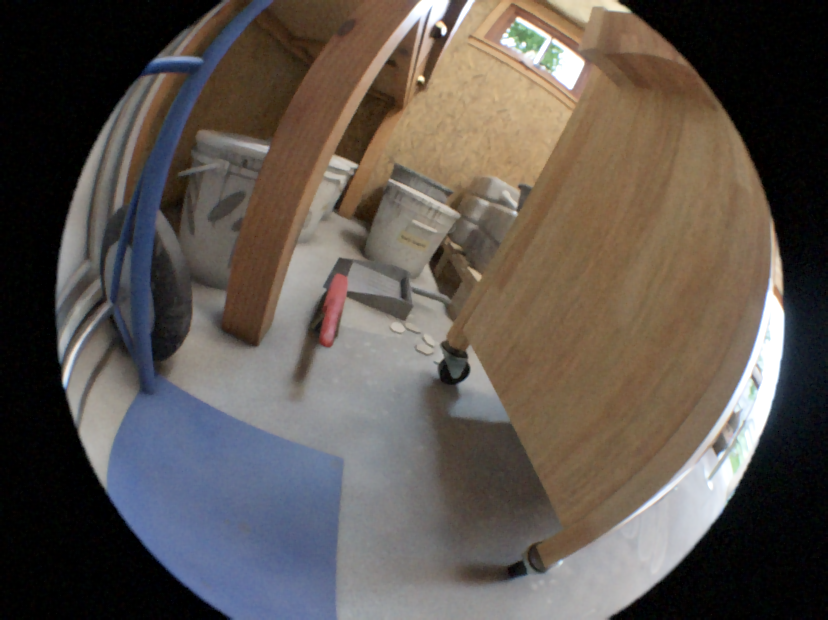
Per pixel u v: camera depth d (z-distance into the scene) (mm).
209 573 96
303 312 558
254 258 354
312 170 315
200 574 82
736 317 118
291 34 539
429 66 863
